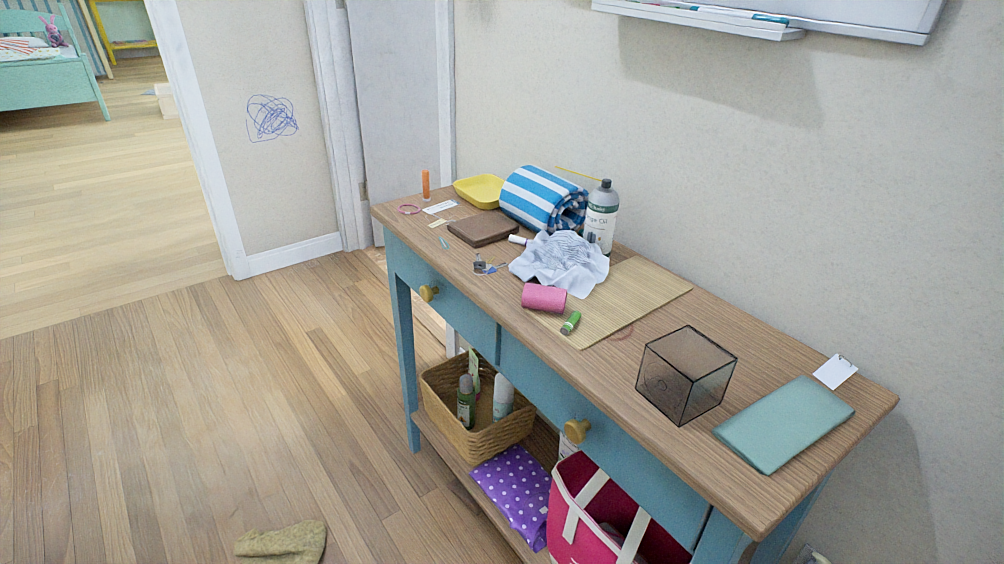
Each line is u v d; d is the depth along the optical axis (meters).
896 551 0.789
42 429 1.582
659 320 0.817
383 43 2.033
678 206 0.906
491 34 1.158
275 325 2.014
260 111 2.010
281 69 1.986
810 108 0.692
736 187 0.810
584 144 1.037
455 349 1.811
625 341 0.773
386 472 1.489
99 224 2.627
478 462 1.309
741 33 0.676
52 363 1.813
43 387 1.721
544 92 1.082
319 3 1.914
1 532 1.319
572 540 0.952
